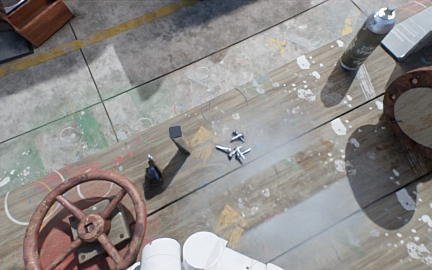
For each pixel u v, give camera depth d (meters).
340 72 0.732
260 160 0.646
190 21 1.811
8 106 1.609
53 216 0.618
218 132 0.680
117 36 1.783
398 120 0.608
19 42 1.784
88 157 0.669
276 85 0.726
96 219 0.548
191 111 0.707
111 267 0.573
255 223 0.593
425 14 0.782
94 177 0.567
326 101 0.701
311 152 0.650
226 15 1.819
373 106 0.690
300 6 1.819
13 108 1.603
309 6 1.815
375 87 0.710
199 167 0.647
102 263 0.575
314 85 0.721
